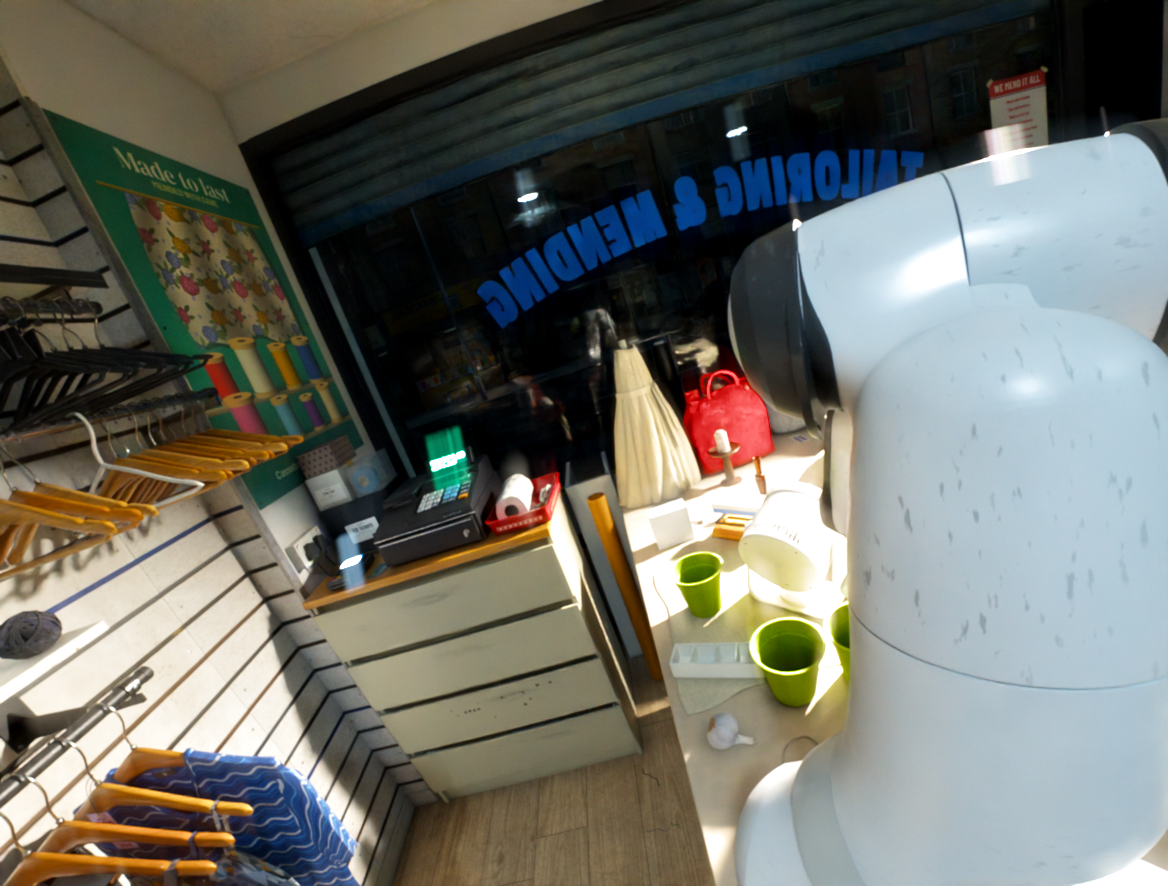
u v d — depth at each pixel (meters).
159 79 1.320
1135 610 0.107
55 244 1.007
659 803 1.418
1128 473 0.104
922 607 0.138
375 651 1.380
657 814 1.386
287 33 1.448
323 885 0.791
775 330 0.206
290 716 1.281
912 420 0.135
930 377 0.131
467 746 1.528
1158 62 1.965
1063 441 0.108
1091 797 0.120
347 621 1.340
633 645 2.089
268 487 1.345
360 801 1.421
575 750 1.558
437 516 1.293
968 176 0.169
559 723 1.511
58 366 0.669
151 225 1.158
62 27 1.024
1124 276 0.142
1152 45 1.962
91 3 1.086
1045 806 0.125
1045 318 0.121
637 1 1.573
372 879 1.341
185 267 1.245
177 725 0.963
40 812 0.699
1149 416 0.104
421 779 1.641
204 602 1.136
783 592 0.943
